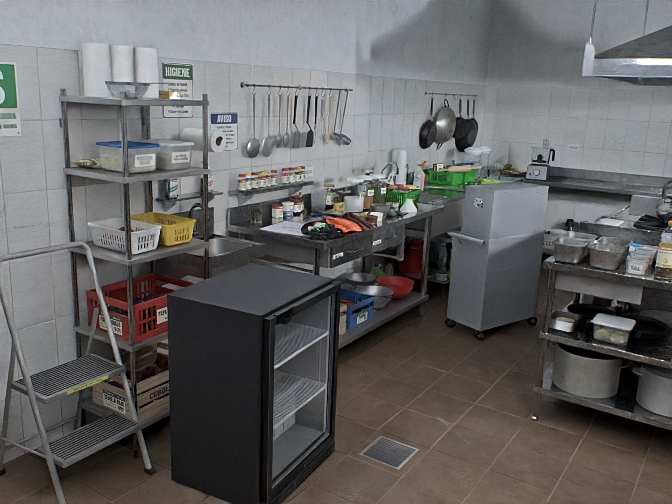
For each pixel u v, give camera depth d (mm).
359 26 4786
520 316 4848
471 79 6967
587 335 3390
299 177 4289
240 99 3838
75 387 2633
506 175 6913
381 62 5330
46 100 2812
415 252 5749
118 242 2882
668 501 2853
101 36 2991
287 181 4203
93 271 2859
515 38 7064
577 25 6695
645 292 3781
